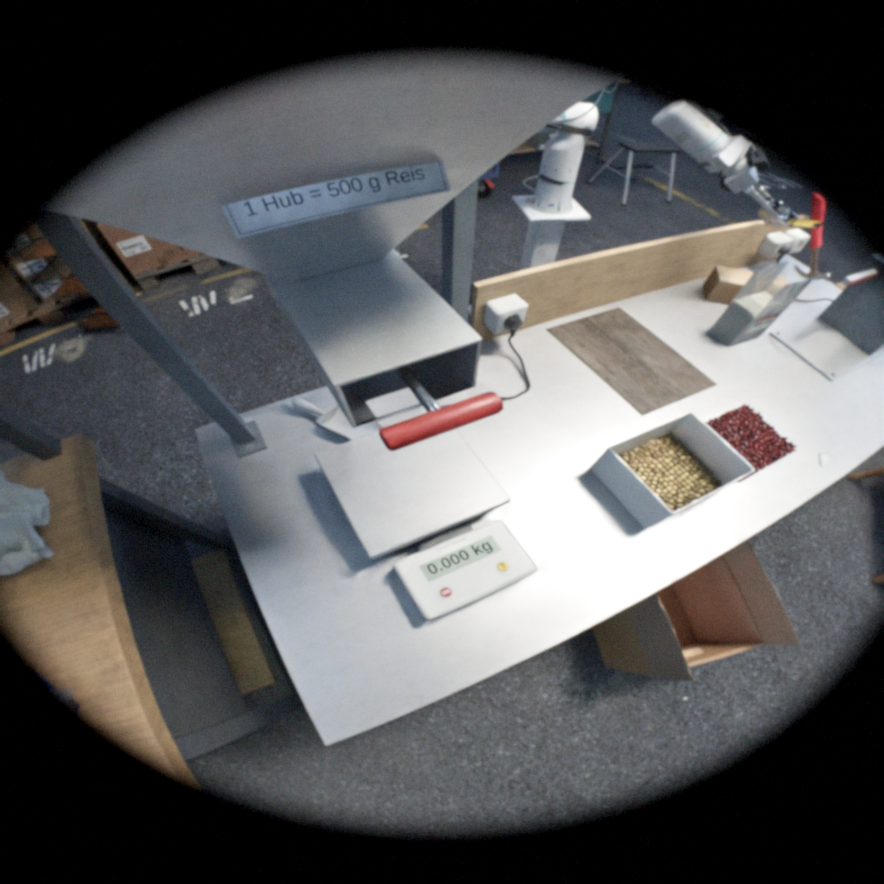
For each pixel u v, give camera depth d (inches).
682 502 29.98
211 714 29.34
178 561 40.17
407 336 13.32
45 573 22.77
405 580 25.66
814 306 44.17
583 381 37.11
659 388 36.62
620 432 34.01
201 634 36.03
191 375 24.59
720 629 45.07
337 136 8.32
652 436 31.62
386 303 14.25
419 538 25.92
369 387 19.03
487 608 26.41
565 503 30.51
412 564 26.16
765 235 43.14
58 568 23.00
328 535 29.20
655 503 26.60
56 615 21.36
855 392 36.70
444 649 25.02
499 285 33.65
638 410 35.23
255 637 44.63
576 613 26.16
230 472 32.04
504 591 27.02
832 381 37.32
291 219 10.10
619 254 36.22
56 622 21.12
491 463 32.42
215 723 28.95
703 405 35.60
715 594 45.41
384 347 13.05
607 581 27.29
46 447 26.36
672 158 105.60
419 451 29.31
